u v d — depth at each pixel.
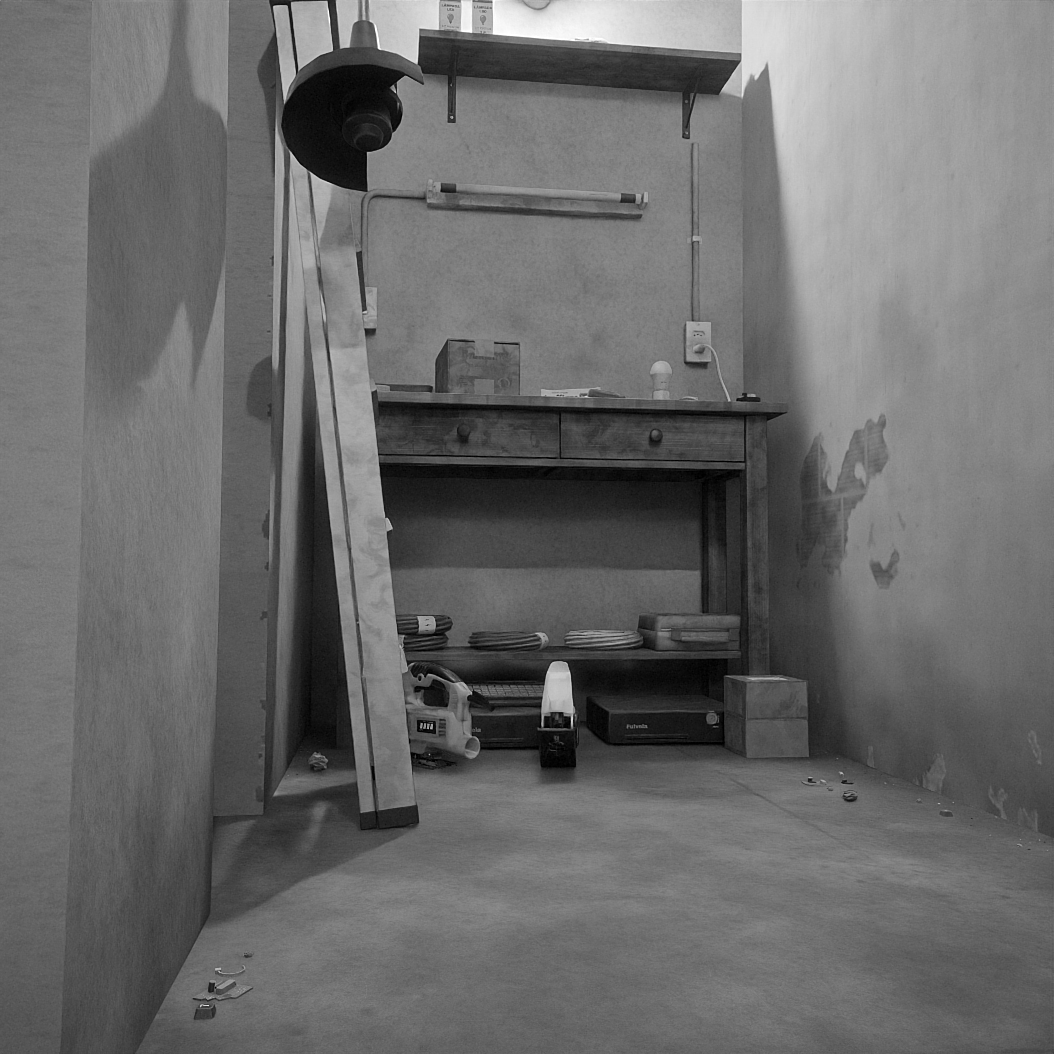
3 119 0.684
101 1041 0.752
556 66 2.851
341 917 1.191
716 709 2.444
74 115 0.691
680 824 1.647
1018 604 1.674
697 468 2.527
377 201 2.855
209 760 1.181
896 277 2.088
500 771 2.093
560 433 2.487
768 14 2.826
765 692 2.284
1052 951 1.102
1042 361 1.622
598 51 2.771
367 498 1.631
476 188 2.809
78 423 0.680
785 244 2.675
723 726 2.439
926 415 1.964
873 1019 0.925
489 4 2.743
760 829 1.618
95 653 0.715
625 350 2.931
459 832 1.589
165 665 0.940
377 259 2.846
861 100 2.258
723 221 2.996
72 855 0.672
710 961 1.059
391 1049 0.860
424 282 2.861
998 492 1.731
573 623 2.864
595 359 2.917
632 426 2.508
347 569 1.623
